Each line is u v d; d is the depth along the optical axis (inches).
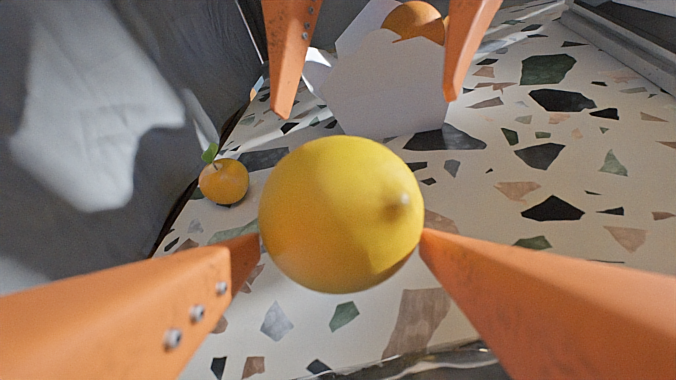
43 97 9.19
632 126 9.58
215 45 18.06
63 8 9.85
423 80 10.23
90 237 9.63
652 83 10.76
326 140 3.70
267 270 9.48
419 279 7.84
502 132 11.10
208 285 2.57
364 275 3.26
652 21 10.45
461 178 10.01
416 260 8.27
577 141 9.77
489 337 2.25
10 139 8.07
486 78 14.19
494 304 2.16
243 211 12.00
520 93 12.56
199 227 12.05
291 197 3.20
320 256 3.13
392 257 3.26
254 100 20.60
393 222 3.07
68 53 10.08
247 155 15.25
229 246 3.20
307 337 7.55
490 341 2.24
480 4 3.86
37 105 8.94
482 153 10.59
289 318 8.07
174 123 13.75
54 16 9.68
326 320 7.74
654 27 10.14
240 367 7.48
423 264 8.12
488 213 8.72
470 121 12.13
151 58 12.97
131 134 12.10
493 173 9.78
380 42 8.32
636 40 11.19
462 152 10.92
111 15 11.29
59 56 9.86
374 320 7.39
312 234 3.06
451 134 11.86
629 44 11.83
